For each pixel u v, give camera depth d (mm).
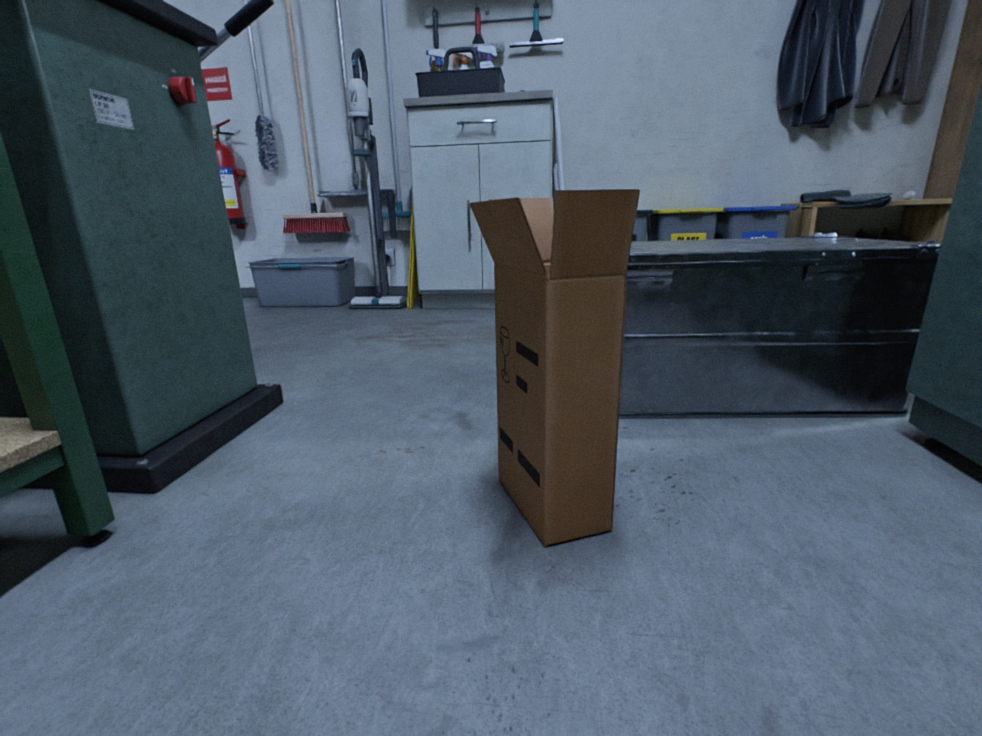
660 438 967
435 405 1169
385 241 2712
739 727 425
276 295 2540
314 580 613
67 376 638
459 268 2258
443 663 494
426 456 922
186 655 512
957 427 819
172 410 903
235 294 1081
